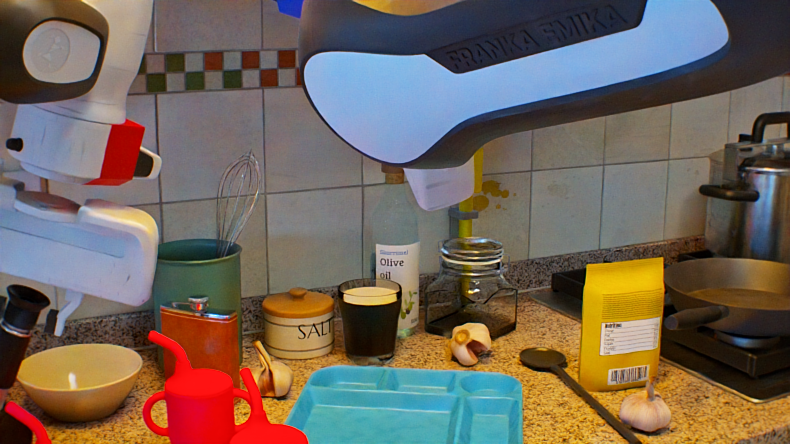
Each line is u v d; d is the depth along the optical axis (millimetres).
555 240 1587
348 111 396
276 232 1356
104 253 767
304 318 1238
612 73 305
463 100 359
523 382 1177
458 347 1224
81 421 1040
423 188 574
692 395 1128
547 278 1578
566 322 1405
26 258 755
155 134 1247
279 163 1336
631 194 1643
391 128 390
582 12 292
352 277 1426
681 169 1687
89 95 713
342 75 384
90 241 764
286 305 1258
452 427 1019
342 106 396
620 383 1141
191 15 1235
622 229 1650
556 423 1057
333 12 379
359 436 1020
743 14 257
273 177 1337
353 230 1411
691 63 283
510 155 1510
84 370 1130
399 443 1003
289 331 1241
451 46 339
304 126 1342
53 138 712
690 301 1223
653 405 1018
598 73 309
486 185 1499
